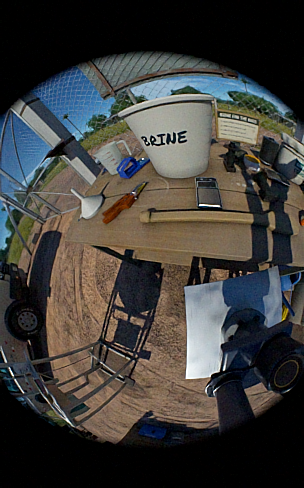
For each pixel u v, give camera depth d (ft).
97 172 3.034
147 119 0.427
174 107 0.297
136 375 2.141
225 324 0.805
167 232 0.866
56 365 3.038
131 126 0.557
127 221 1.043
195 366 0.739
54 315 4.144
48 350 3.619
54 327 3.920
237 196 0.742
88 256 4.294
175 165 0.848
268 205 0.600
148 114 0.380
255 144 0.677
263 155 0.574
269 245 0.537
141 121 0.456
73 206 6.587
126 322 2.928
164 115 0.372
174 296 2.768
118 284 3.421
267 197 0.553
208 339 0.833
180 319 2.508
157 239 0.876
